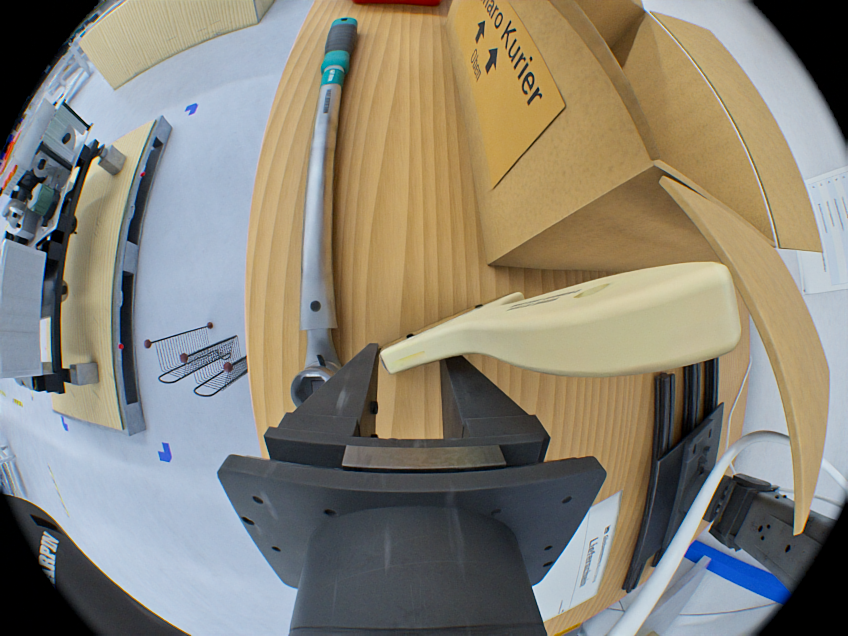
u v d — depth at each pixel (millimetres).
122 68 603
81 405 639
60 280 478
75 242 656
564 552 226
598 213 113
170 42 734
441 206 220
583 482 62
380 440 76
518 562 52
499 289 224
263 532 62
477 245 223
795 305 57
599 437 236
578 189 109
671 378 236
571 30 72
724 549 250
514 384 223
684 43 111
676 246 147
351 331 204
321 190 184
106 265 725
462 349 107
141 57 662
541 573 77
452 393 119
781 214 98
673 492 230
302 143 203
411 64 224
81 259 674
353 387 116
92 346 690
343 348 202
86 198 668
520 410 103
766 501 84
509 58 130
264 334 193
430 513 58
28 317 244
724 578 173
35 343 282
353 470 65
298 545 64
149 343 572
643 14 129
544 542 69
